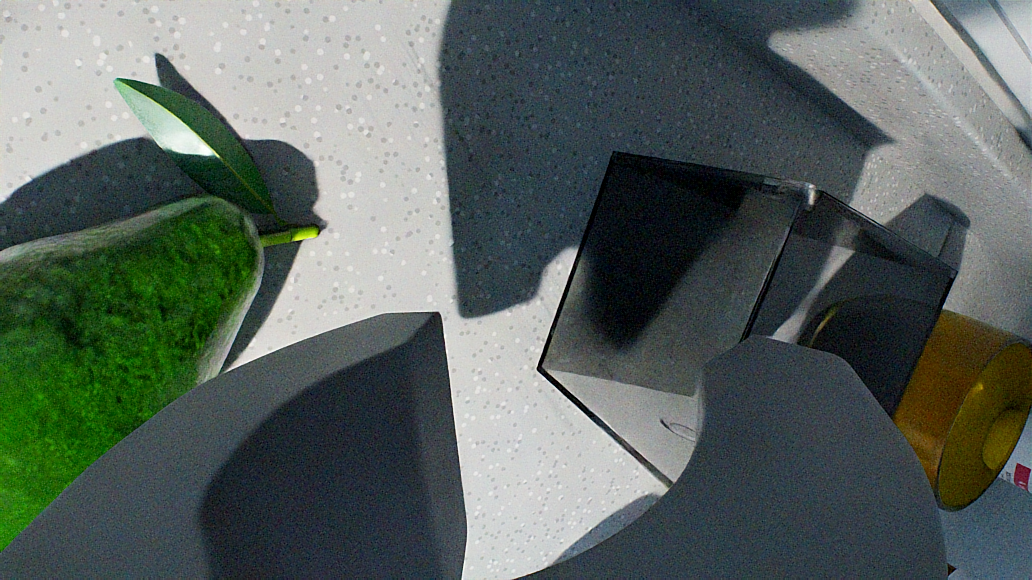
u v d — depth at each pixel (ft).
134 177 0.498
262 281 0.568
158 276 0.406
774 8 0.613
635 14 0.672
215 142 0.504
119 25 0.464
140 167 0.498
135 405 0.380
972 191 0.878
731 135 0.776
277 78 0.530
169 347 0.403
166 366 0.401
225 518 0.200
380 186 0.595
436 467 0.376
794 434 0.213
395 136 0.589
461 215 0.639
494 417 0.722
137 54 0.476
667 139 0.733
